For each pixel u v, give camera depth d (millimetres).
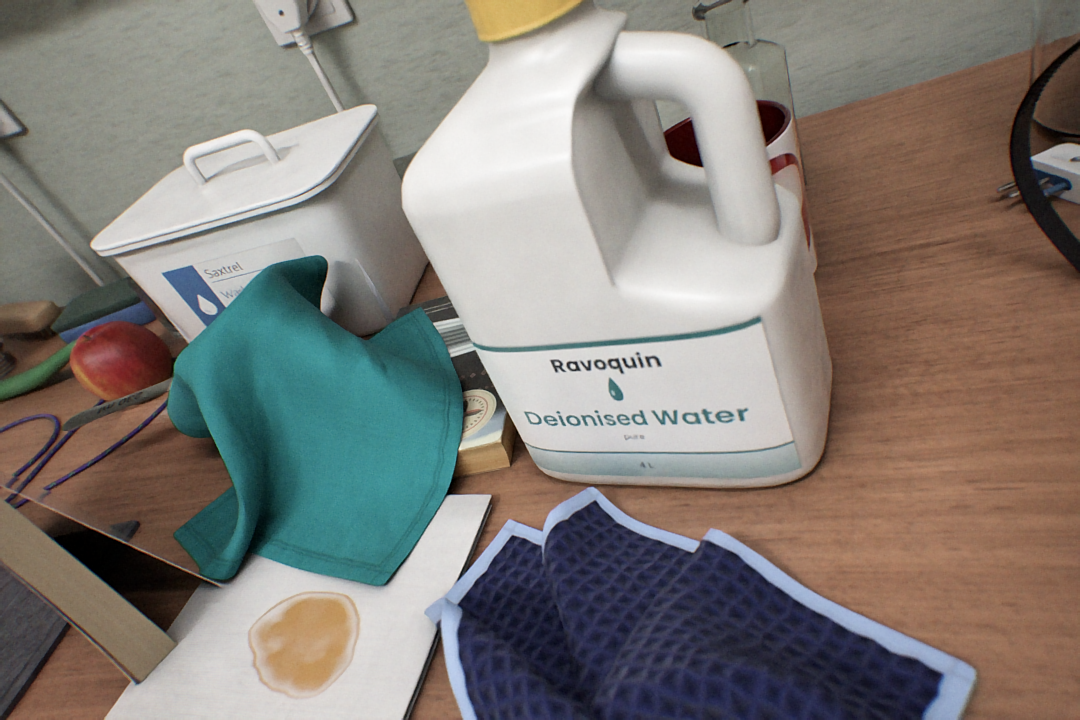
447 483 436
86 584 392
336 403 459
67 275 979
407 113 741
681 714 270
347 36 708
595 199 298
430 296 645
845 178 546
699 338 315
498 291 336
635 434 366
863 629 301
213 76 763
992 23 606
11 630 499
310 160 587
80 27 764
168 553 505
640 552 356
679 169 372
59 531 574
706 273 315
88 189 886
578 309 327
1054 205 449
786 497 360
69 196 898
